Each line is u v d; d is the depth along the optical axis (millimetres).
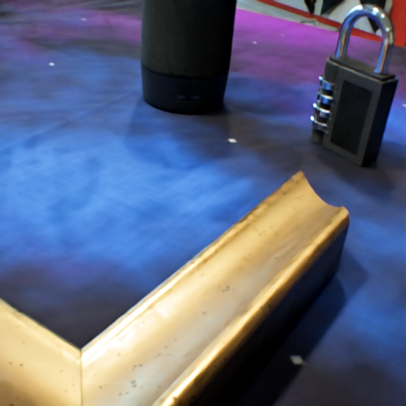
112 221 276
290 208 266
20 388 166
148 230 272
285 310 207
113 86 421
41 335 185
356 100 335
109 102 395
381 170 346
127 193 299
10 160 317
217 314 197
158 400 155
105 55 476
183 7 349
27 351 181
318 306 238
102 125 364
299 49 539
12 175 303
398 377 209
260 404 194
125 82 429
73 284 236
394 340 225
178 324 196
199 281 216
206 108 392
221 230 278
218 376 170
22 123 356
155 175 317
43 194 291
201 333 188
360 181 332
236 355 177
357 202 311
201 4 349
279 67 490
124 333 190
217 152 347
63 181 303
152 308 201
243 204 299
